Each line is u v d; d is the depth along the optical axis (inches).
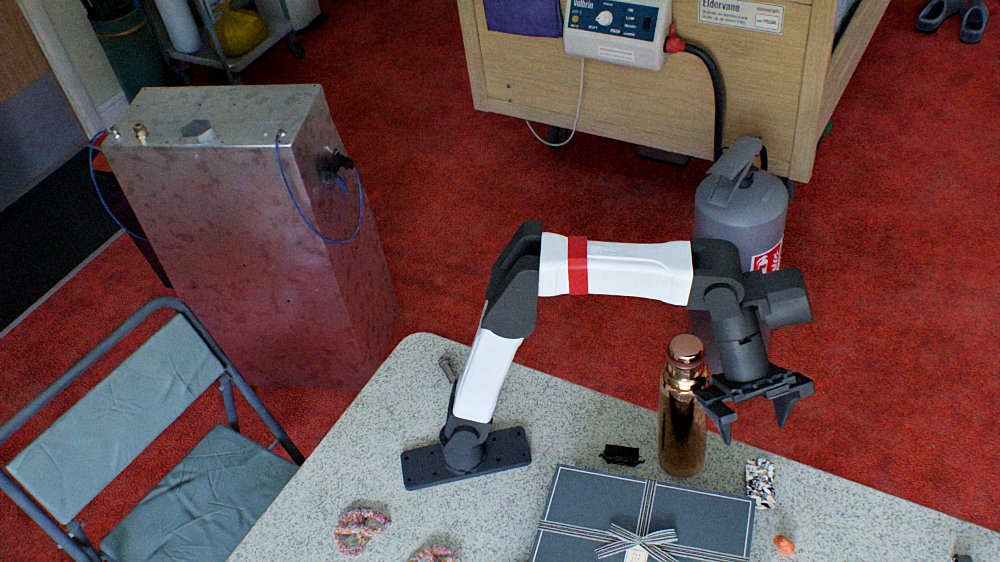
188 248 87.47
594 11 91.33
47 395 61.00
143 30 133.82
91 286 117.56
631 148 123.87
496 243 113.84
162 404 66.23
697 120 97.85
